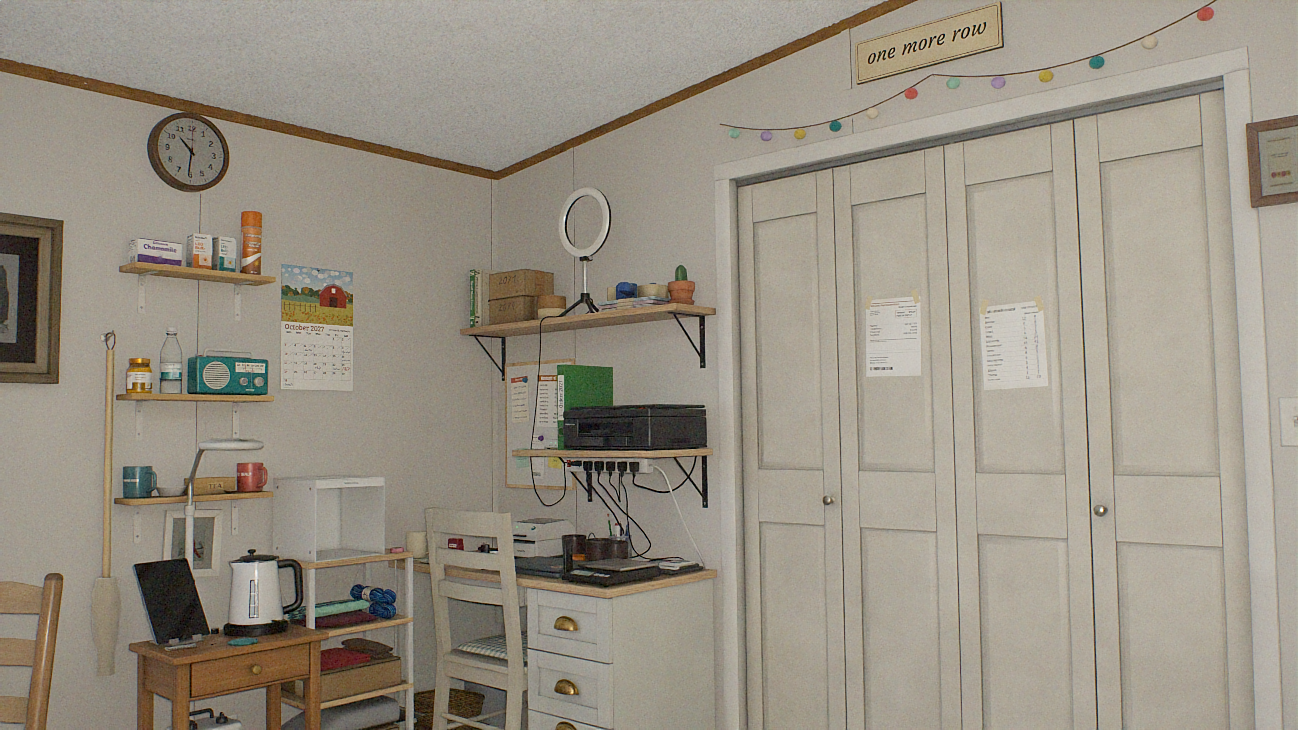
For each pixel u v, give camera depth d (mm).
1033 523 2717
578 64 3263
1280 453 2307
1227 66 2405
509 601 3178
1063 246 2695
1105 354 2612
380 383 3728
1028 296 2754
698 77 3461
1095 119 2652
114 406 3017
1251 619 2362
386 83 3262
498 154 4006
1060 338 2691
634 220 3682
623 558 3370
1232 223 2390
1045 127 2740
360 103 3391
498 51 3111
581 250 3677
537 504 3959
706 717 3275
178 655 2663
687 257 3509
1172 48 2497
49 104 2921
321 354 3545
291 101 3319
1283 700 2279
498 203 4192
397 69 3169
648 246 3631
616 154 3756
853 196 3128
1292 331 2301
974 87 2841
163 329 3140
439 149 3881
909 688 2935
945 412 2899
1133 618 2539
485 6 2831
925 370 2948
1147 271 2553
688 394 3481
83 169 2985
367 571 3595
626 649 3011
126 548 3019
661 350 3570
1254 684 2316
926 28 2926
